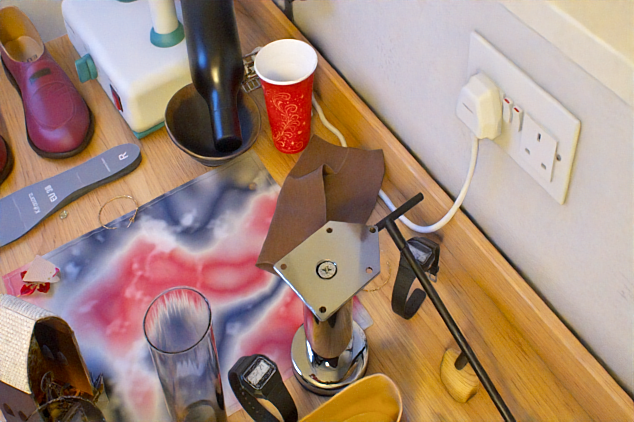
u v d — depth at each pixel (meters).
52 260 0.907
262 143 1.020
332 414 0.702
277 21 1.116
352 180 0.960
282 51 0.979
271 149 1.011
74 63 1.158
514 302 0.794
